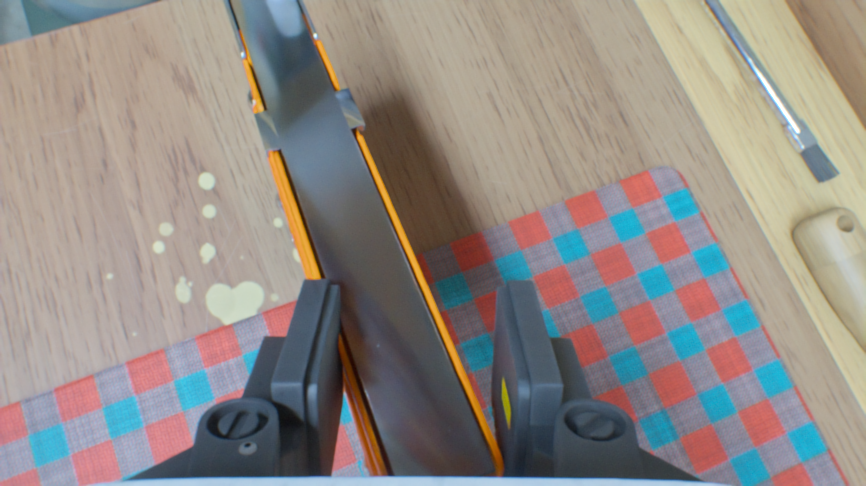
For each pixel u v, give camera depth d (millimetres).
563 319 311
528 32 356
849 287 353
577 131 341
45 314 296
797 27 425
